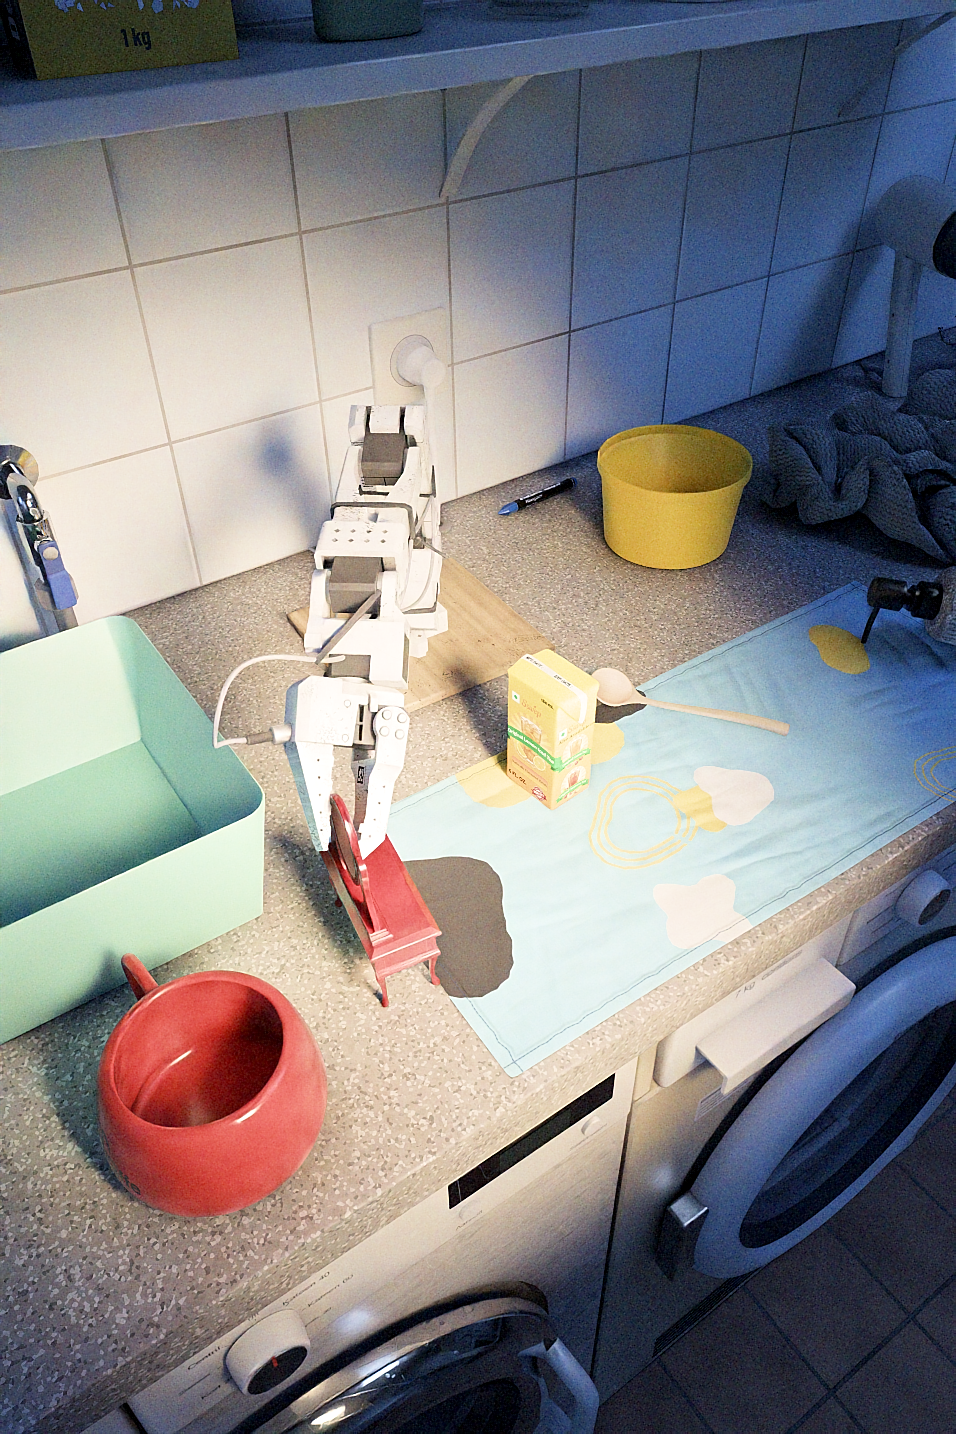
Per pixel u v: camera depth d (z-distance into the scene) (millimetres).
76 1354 507
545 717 731
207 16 659
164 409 908
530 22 786
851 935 861
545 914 706
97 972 644
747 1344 1325
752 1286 1378
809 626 955
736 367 1295
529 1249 830
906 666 906
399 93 692
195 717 720
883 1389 1285
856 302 1359
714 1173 946
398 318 987
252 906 695
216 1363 617
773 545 1065
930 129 1267
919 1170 1492
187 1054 625
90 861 748
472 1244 757
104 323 842
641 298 1149
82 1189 569
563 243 1052
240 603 1003
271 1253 541
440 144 923
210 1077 614
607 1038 633
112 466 909
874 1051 929
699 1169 1009
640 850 749
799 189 1197
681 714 863
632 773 810
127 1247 545
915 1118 1208
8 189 756
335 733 604
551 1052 626
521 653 917
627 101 1008
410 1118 596
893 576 1017
